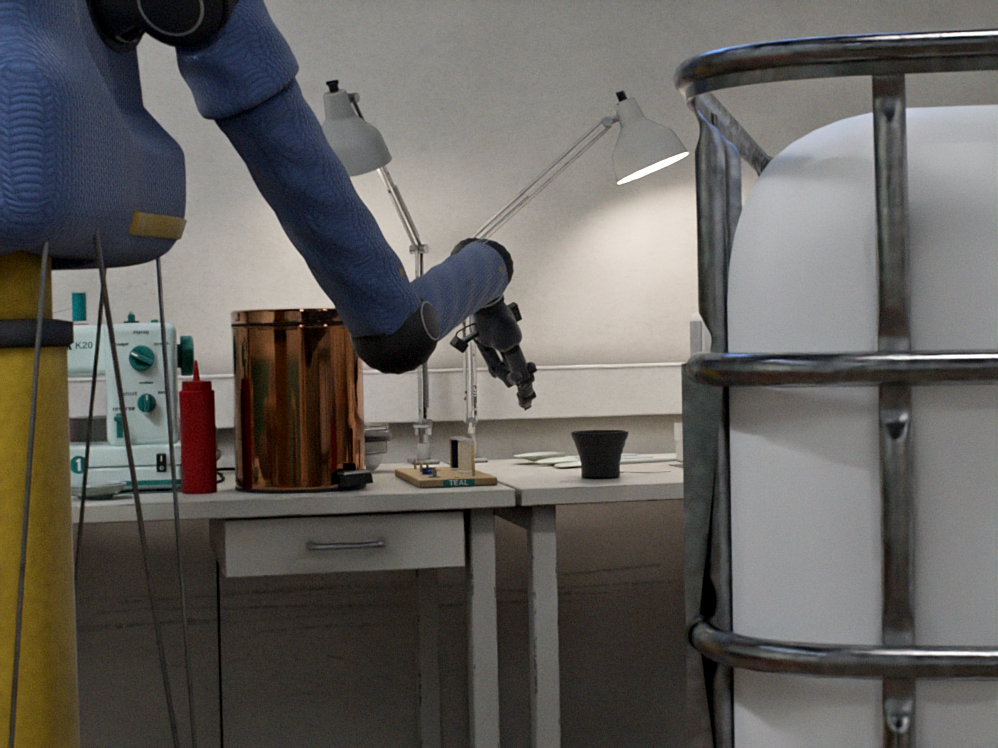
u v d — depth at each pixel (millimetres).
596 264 3564
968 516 1306
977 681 1308
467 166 3507
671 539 3606
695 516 1461
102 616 3381
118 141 2053
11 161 1922
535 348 3542
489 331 3020
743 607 1410
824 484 1337
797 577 1353
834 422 1332
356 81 3459
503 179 3522
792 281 1348
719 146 1456
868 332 1319
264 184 2315
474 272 2731
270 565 2762
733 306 1418
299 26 3435
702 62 1348
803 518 1348
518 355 3038
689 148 3598
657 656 3605
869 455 1322
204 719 3424
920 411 1311
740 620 1419
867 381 1288
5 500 2005
